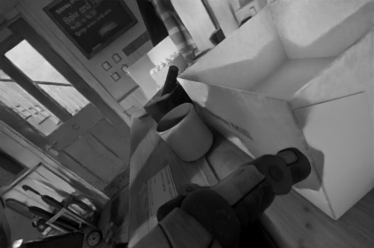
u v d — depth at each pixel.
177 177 0.271
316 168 0.098
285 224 0.139
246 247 0.057
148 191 0.287
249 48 0.310
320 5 0.231
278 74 0.319
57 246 0.512
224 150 0.253
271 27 0.310
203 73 0.299
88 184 1.949
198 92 0.219
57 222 1.629
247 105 0.116
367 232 0.110
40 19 1.427
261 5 0.367
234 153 0.236
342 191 0.111
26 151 1.647
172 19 0.984
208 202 0.052
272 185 0.063
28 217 1.795
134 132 0.618
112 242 0.593
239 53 0.307
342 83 0.083
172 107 0.431
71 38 1.518
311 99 0.080
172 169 0.296
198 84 0.191
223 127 0.235
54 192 1.810
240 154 0.227
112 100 1.768
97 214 1.916
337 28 0.233
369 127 0.099
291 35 0.298
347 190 0.113
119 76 1.737
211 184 0.216
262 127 0.120
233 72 0.315
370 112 0.096
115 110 1.824
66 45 1.538
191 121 0.245
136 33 1.689
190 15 0.725
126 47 1.675
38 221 1.671
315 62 0.278
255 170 0.065
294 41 0.301
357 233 0.112
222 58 0.301
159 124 0.294
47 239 0.511
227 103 0.150
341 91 0.085
